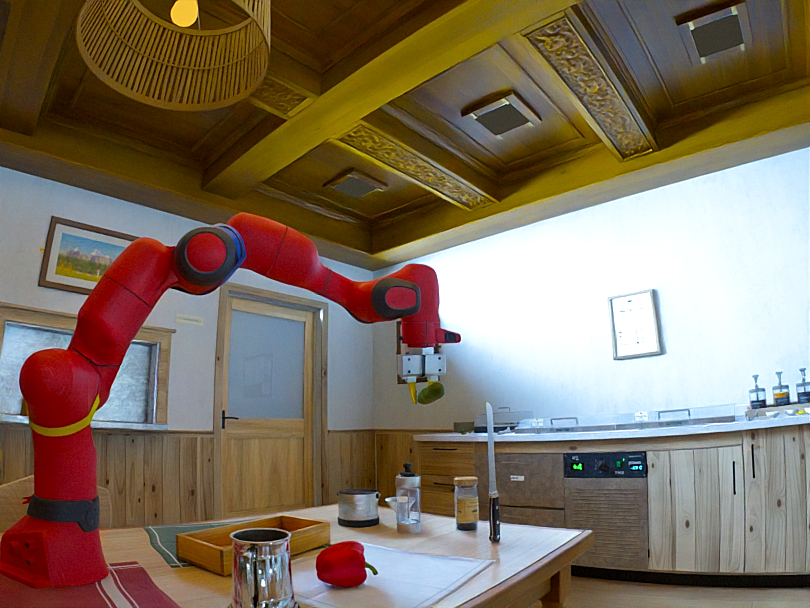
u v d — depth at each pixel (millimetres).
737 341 2608
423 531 1090
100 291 702
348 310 1080
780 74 2207
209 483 3219
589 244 3432
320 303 4374
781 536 1733
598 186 3137
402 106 2784
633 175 2961
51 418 595
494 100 2687
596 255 3381
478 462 2993
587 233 3457
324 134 2725
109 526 1031
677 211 3001
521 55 2325
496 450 2922
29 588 513
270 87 2258
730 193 2754
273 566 571
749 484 1902
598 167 3166
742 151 2553
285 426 3975
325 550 722
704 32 1960
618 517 2320
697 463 2103
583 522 2446
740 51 2092
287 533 630
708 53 2105
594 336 3293
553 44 1982
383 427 4533
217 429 3366
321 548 936
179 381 3226
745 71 2243
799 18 1757
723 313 2696
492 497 982
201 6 1845
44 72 1870
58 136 2515
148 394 3160
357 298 1038
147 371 3194
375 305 969
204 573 723
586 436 2507
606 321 3249
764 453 1886
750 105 2460
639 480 2289
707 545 1968
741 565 1827
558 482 2601
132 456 2832
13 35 1580
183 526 1044
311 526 937
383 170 3568
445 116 2894
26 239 2525
